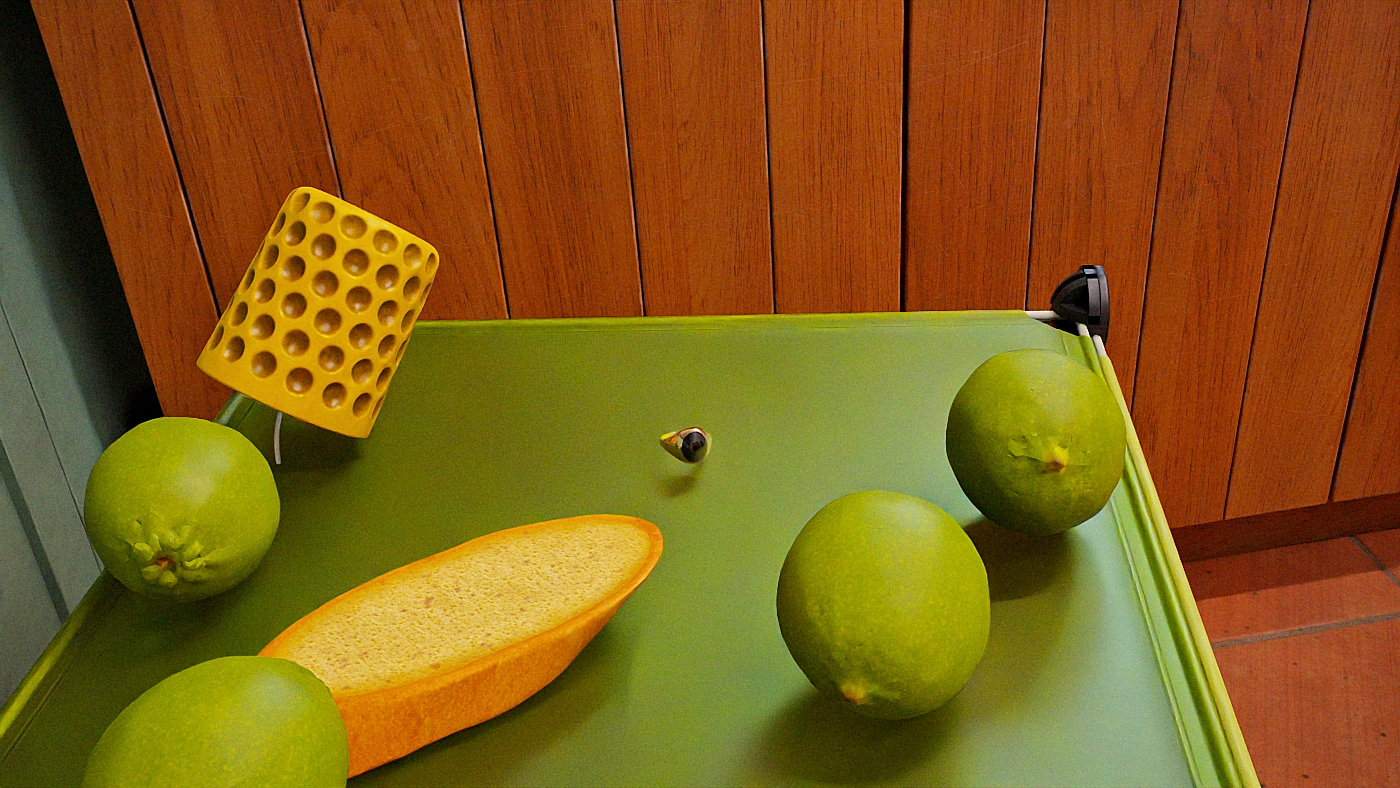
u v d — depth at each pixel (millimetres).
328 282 502
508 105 920
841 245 1017
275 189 921
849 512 385
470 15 886
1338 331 1138
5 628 817
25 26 989
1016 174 1013
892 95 964
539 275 986
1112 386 551
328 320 503
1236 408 1160
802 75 945
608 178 958
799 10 922
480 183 944
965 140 991
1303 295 1113
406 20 880
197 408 992
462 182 941
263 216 929
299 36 874
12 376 864
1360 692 1178
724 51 927
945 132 986
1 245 879
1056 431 423
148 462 433
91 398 1008
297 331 499
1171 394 1141
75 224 1032
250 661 354
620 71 929
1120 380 1124
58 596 895
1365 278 1116
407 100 906
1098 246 1056
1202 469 1188
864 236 1016
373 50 886
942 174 1002
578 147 943
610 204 968
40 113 992
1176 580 446
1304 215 1075
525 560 437
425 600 423
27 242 926
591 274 993
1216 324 1113
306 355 498
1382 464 1221
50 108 1016
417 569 437
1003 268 1051
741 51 929
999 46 960
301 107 896
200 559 432
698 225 988
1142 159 1025
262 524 451
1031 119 992
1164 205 1048
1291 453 1196
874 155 985
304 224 504
